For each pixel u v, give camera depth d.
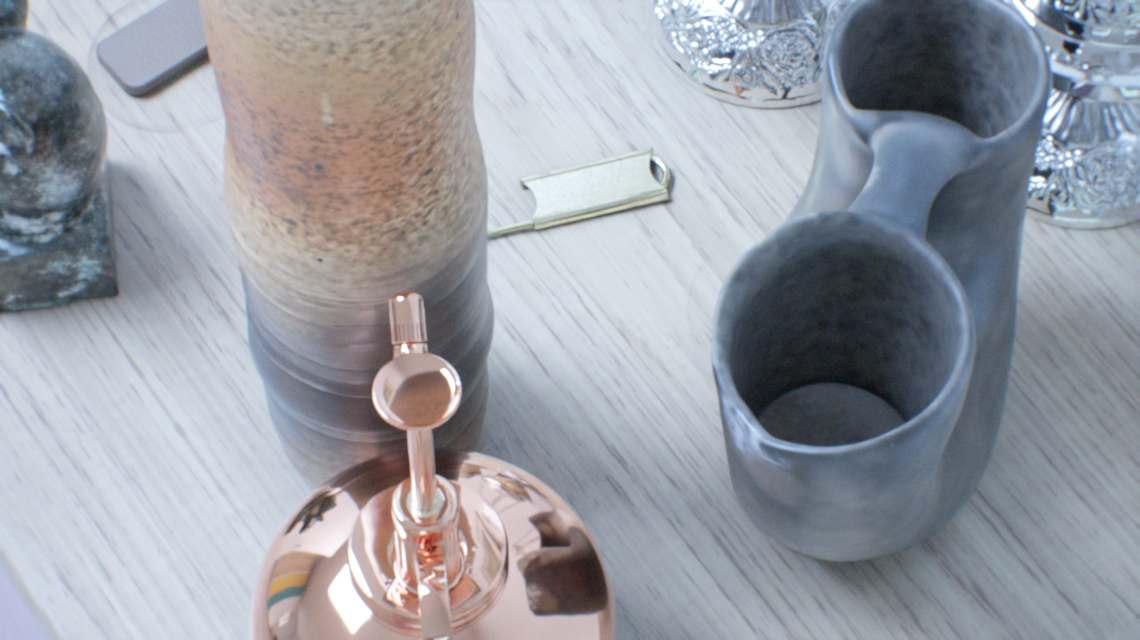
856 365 0.979
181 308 1.105
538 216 1.120
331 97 0.875
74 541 1.059
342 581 0.947
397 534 0.913
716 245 1.119
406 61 0.872
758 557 1.056
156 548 1.058
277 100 0.882
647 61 1.159
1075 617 1.045
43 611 1.047
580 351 1.097
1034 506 1.066
